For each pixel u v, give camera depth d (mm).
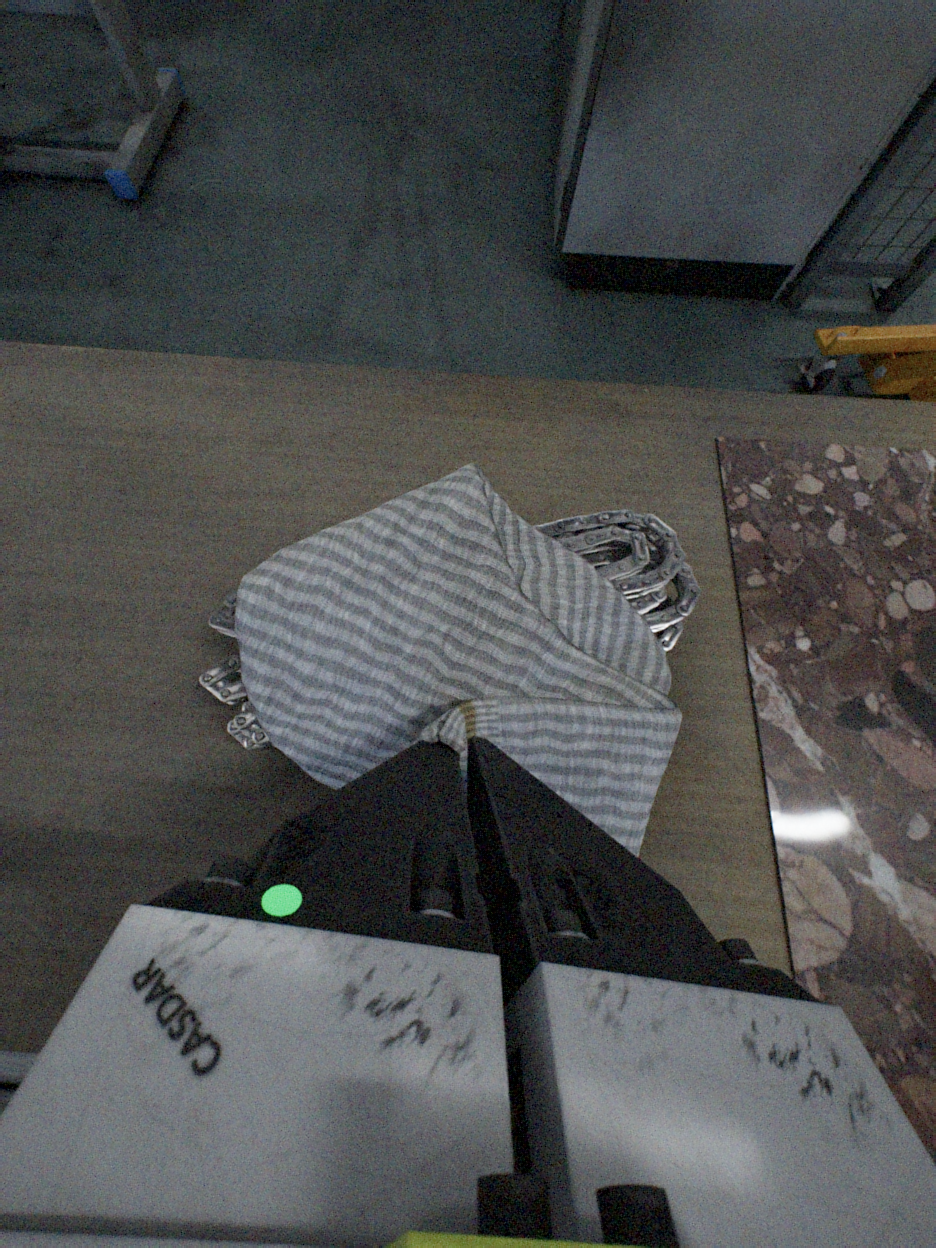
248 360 212
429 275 1129
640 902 70
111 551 178
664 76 776
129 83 1191
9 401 203
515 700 128
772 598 172
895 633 168
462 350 1047
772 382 1020
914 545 180
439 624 126
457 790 89
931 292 1117
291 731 128
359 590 124
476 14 1553
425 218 1201
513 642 128
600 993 52
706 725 157
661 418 202
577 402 205
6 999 131
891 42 726
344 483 190
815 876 141
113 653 165
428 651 126
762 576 175
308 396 205
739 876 142
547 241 1174
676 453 196
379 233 1180
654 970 58
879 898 139
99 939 136
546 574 136
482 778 98
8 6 1132
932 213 1216
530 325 1075
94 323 1067
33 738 155
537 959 55
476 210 1213
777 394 207
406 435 198
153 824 146
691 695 161
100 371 209
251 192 1232
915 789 150
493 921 74
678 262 1042
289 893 55
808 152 852
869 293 1115
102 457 193
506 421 201
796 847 144
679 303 1101
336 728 129
